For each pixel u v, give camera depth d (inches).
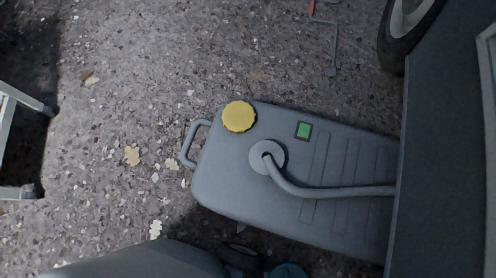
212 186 22.73
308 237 20.98
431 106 14.62
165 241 23.37
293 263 25.32
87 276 11.03
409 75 18.60
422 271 11.32
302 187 21.05
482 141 9.90
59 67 36.57
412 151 15.53
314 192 20.72
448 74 13.56
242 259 21.29
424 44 17.25
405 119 17.46
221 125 24.82
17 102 27.49
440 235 10.92
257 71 34.62
